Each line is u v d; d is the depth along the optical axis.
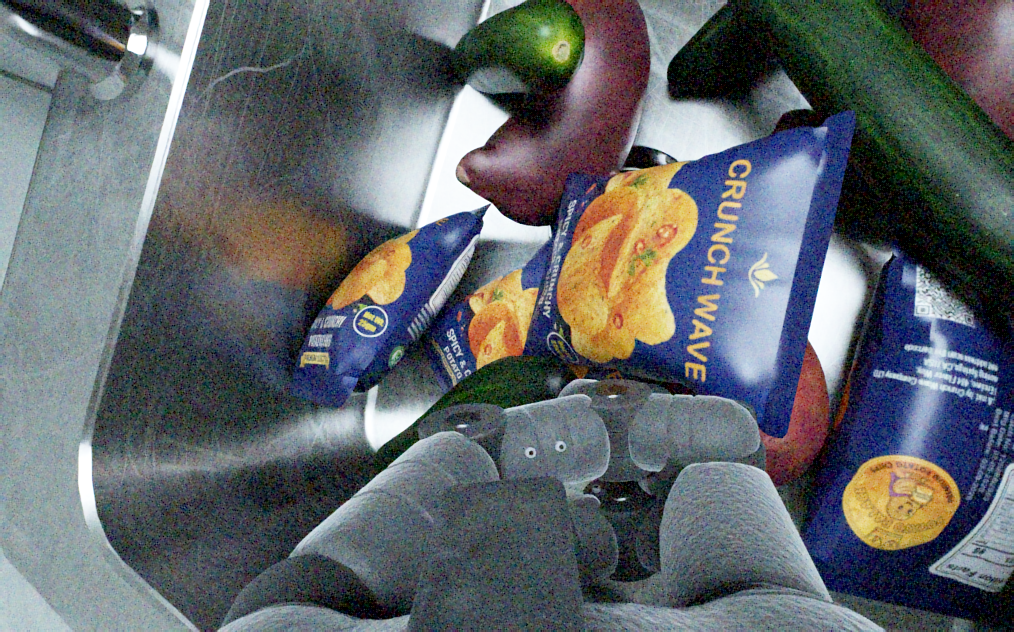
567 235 0.232
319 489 0.332
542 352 0.250
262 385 0.321
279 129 0.288
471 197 0.373
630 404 0.141
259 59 0.270
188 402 0.287
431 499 0.109
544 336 0.239
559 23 0.203
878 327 0.211
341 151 0.323
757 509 0.111
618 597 0.300
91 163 0.270
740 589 0.091
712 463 0.129
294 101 0.291
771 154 0.171
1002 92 0.196
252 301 0.302
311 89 0.297
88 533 0.241
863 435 0.205
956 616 0.227
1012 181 0.174
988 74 0.197
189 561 0.243
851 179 0.273
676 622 0.065
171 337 0.271
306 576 0.086
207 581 0.234
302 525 0.293
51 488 0.257
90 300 0.258
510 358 0.243
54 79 0.297
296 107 0.293
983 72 0.197
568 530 0.053
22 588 0.264
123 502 0.255
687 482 0.126
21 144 0.292
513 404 0.228
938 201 0.184
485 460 0.128
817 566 0.208
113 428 0.259
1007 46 0.193
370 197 0.350
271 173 0.291
